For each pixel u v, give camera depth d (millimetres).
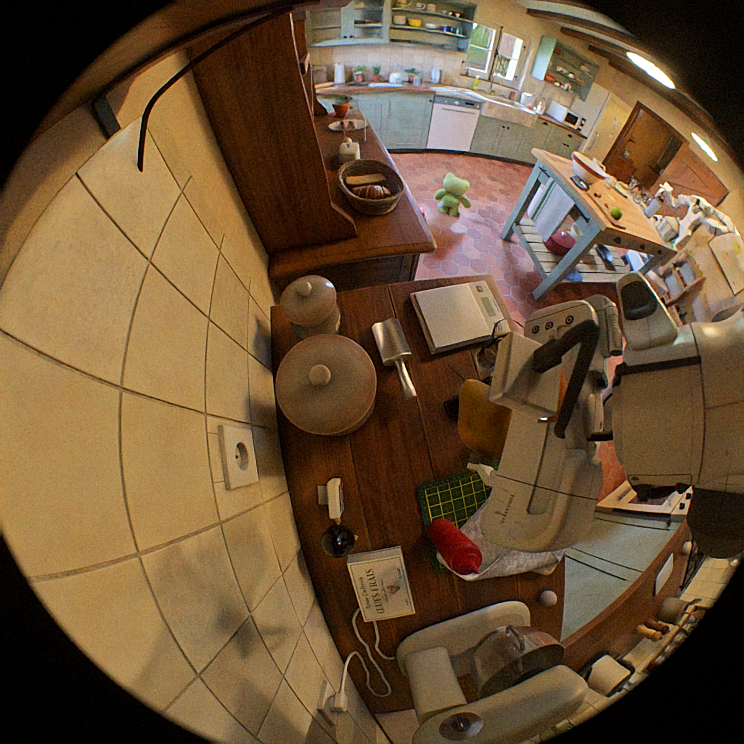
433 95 1573
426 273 1722
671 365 59
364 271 734
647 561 381
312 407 327
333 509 396
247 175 381
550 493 119
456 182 1614
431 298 579
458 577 396
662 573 268
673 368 58
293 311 434
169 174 172
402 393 529
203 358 265
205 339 275
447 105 1696
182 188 208
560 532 92
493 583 385
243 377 377
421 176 2172
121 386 128
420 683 195
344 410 331
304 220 547
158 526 121
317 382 312
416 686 189
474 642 298
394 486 467
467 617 338
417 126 1968
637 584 302
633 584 319
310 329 465
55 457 50
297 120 300
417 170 2215
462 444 496
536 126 1806
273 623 196
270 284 640
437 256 1780
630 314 94
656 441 60
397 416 513
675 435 51
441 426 508
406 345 534
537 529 108
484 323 562
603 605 349
